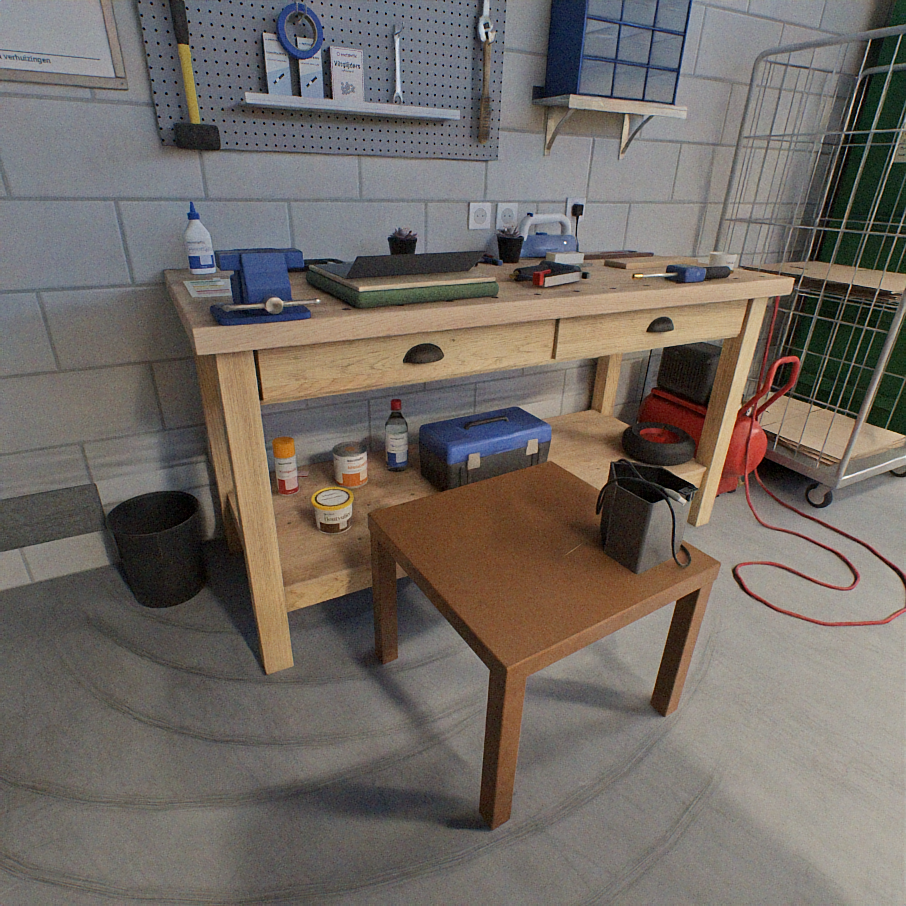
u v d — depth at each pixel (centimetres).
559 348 148.1
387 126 166.8
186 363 169.3
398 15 156.7
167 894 100.6
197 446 180.7
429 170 180.1
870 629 165.6
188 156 149.2
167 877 103.0
